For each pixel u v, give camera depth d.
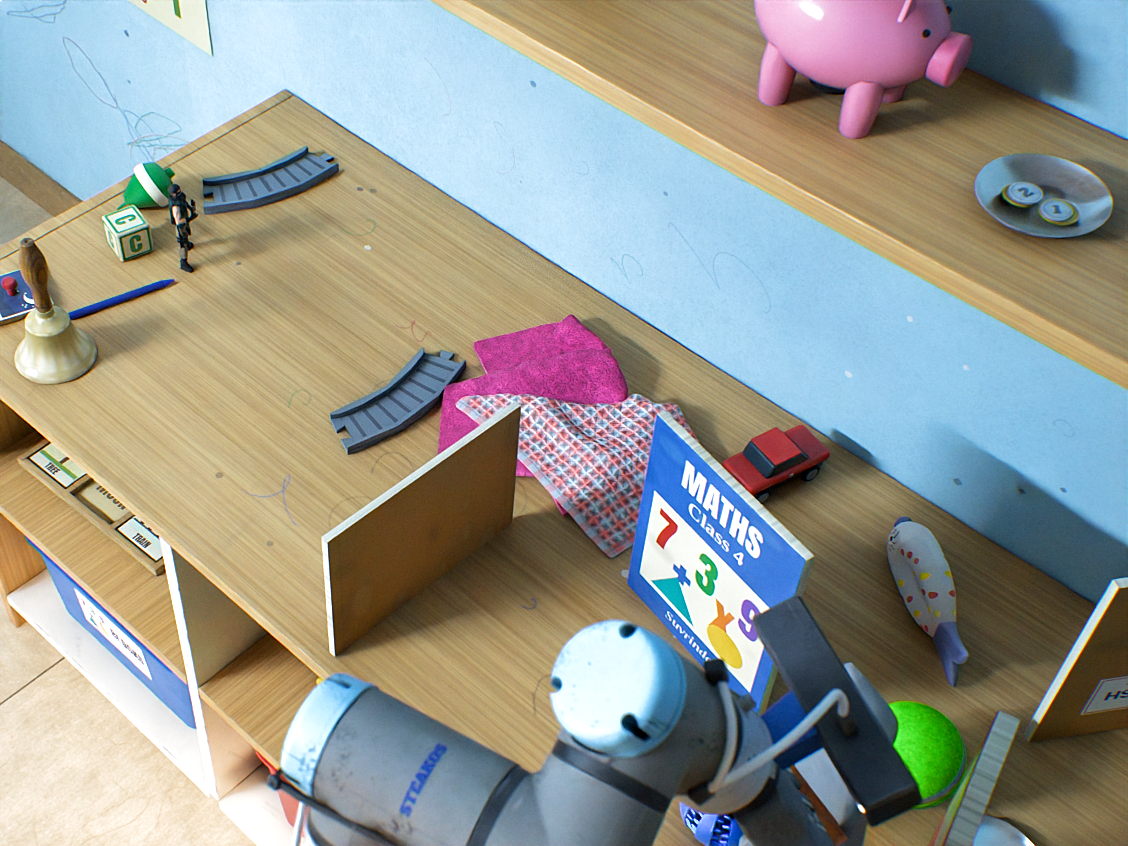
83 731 2.012
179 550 1.471
